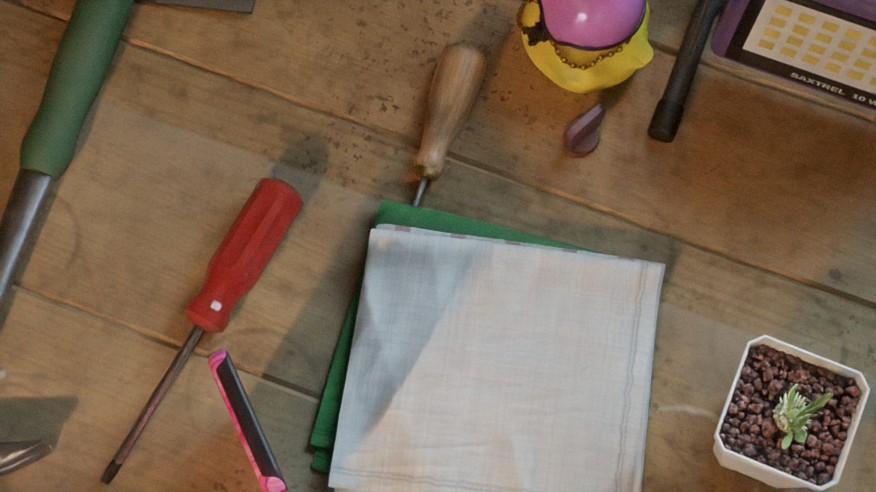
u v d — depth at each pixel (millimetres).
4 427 947
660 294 976
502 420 938
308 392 957
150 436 947
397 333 953
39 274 975
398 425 936
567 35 950
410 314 957
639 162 1001
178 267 978
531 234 981
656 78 1018
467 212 990
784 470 874
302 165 998
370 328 953
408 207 975
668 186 996
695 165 1001
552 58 982
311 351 963
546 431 936
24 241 961
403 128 1006
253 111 1009
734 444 878
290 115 1008
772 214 992
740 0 897
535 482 927
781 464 878
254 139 1003
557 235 986
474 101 999
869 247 986
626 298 961
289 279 976
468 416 939
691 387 959
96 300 971
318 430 943
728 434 879
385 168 998
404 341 952
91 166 997
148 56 1019
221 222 986
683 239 989
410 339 952
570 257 961
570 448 934
